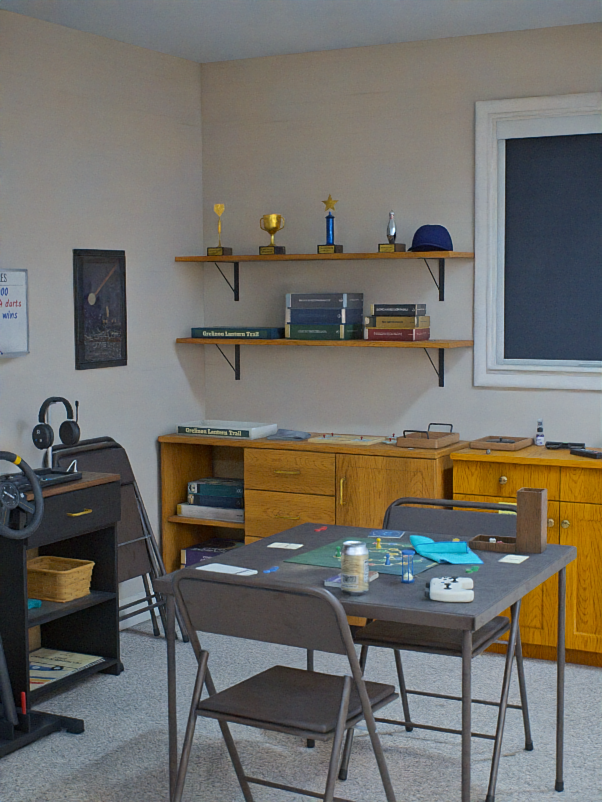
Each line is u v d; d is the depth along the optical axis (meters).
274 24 4.992
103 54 5.215
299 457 5.277
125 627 5.474
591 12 4.808
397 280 5.476
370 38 5.289
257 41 5.338
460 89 5.271
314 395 5.713
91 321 5.196
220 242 5.709
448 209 5.340
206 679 3.197
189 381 5.867
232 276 5.864
